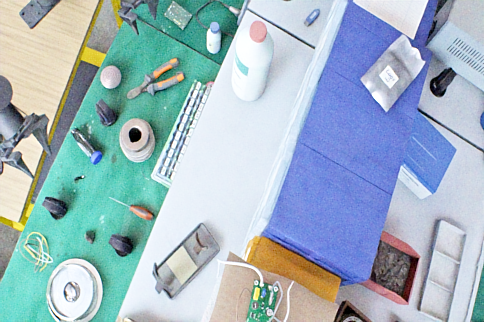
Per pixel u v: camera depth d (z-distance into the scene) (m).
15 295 1.163
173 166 1.276
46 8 1.347
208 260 0.966
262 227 0.642
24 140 1.277
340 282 0.715
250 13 1.110
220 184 1.018
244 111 1.061
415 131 1.062
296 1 1.145
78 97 1.841
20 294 1.166
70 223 1.230
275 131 1.069
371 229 0.637
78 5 1.386
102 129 1.296
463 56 1.135
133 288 0.936
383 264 1.045
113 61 1.338
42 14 1.344
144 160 1.307
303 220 0.615
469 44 1.091
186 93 1.373
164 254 0.963
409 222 1.100
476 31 1.074
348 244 0.623
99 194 1.262
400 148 0.670
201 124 1.032
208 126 1.035
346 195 0.637
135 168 1.298
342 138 0.651
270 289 0.603
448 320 1.060
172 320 0.943
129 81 1.339
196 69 1.393
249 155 1.045
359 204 0.639
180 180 0.999
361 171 0.649
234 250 0.999
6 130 0.868
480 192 1.162
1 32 1.314
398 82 0.675
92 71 1.874
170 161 1.276
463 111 1.194
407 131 0.678
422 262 1.090
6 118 0.860
